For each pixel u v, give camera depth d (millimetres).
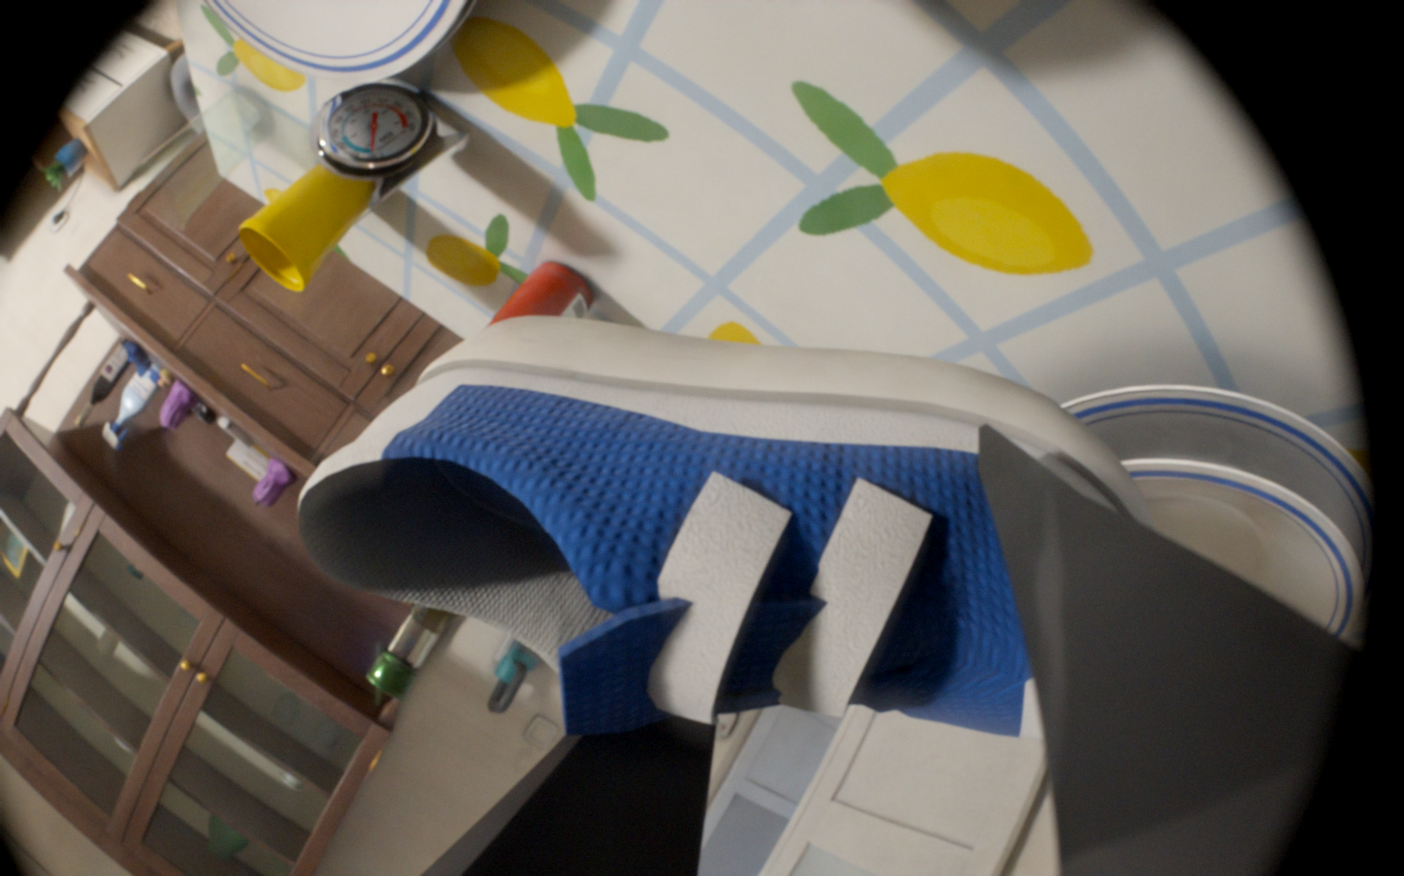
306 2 210
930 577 92
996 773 1554
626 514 93
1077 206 169
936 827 1619
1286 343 142
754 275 303
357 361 1376
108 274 1138
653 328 392
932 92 166
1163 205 144
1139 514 89
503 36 224
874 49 162
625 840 101
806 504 91
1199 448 205
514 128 281
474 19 219
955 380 105
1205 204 130
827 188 231
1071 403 224
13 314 1307
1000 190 185
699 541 89
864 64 170
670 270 333
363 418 1383
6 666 992
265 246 376
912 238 230
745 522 89
